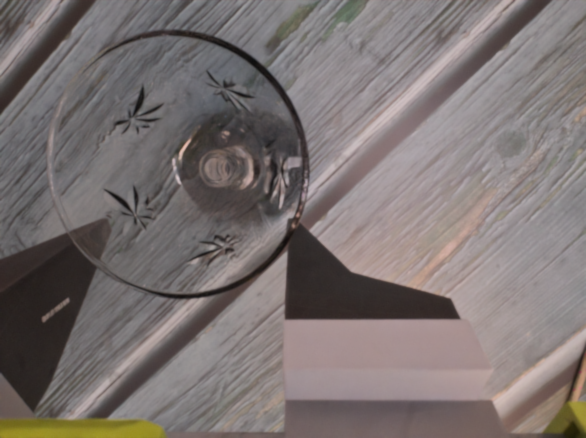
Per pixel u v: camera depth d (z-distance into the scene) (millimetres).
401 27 211
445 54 212
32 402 96
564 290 227
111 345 249
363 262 231
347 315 78
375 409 69
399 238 228
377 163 222
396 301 81
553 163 217
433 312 78
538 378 236
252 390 248
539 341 232
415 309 79
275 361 244
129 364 250
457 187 222
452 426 66
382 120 219
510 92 213
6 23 223
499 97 213
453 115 216
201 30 217
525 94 212
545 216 221
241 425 252
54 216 238
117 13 218
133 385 252
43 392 100
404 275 231
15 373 90
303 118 221
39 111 229
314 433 65
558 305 228
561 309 229
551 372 235
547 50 209
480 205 223
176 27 218
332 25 213
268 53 217
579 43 207
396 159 221
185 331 244
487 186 221
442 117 217
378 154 222
